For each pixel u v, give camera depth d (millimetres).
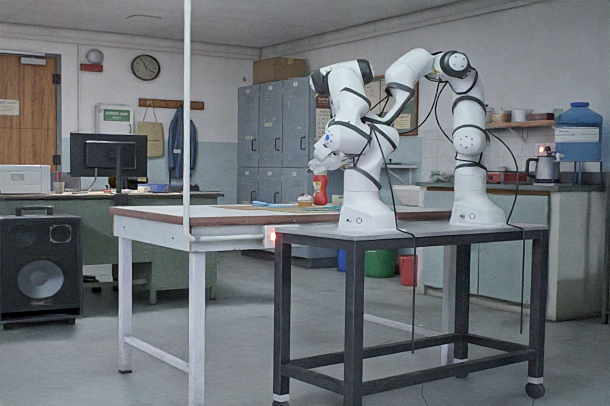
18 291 4067
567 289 4497
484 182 2905
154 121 7560
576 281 4533
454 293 3287
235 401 2878
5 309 4042
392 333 4099
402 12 6201
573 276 4517
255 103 7297
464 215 2881
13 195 4357
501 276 4759
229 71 7939
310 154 6617
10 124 6878
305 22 6672
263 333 4064
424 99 6109
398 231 2521
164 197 4848
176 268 4918
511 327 4290
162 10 6227
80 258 4196
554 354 3670
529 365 2950
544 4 5148
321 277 6173
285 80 6865
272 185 7081
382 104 6506
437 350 3725
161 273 4868
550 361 3534
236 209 3141
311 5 5973
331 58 7104
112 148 4786
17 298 4067
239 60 7990
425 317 4552
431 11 6024
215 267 5058
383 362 3482
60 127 7099
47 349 3658
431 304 4993
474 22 5661
